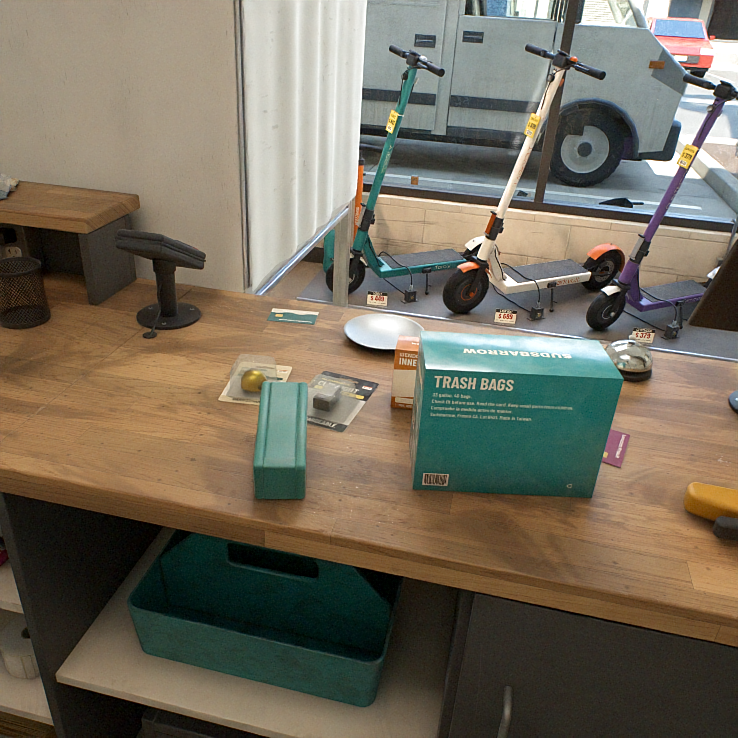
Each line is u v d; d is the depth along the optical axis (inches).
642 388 41.32
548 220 145.89
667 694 28.49
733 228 137.36
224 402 37.35
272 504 30.07
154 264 44.30
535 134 113.45
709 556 28.63
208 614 44.69
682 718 28.92
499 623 28.81
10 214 45.86
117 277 49.63
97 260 46.85
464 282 125.84
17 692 44.31
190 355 41.96
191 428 34.96
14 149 52.54
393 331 46.33
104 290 48.25
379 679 39.36
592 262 139.37
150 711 42.45
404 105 117.09
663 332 127.81
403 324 46.83
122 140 50.55
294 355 42.70
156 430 34.64
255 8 46.57
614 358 42.16
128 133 50.07
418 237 154.19
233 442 34.07
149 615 39.59
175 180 50.89
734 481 33.42
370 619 41.47
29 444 33.01
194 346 43.05
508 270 133.31
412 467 32.03
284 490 29.89
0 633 45.63
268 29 49.52
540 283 131.85
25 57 48.97
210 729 41.63
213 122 48.02
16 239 49.99
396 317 47.30
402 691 40.63
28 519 35.68
